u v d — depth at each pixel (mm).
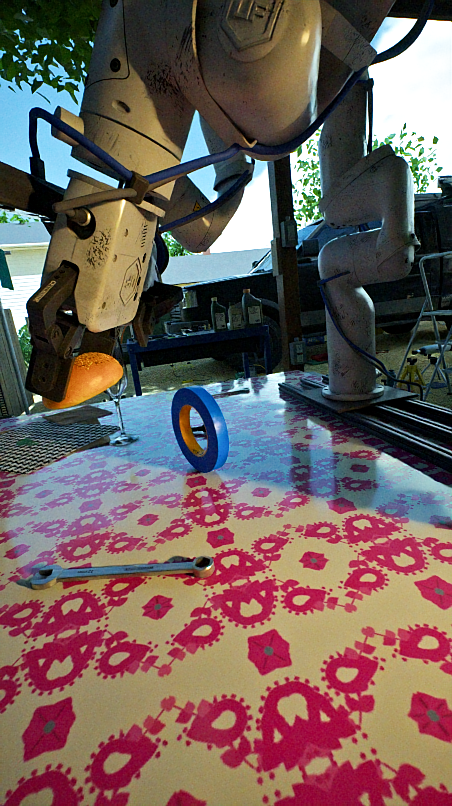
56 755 217
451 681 232
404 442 555
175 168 264
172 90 247
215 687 245
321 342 7338
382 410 699
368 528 389
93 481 581
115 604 326
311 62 217
